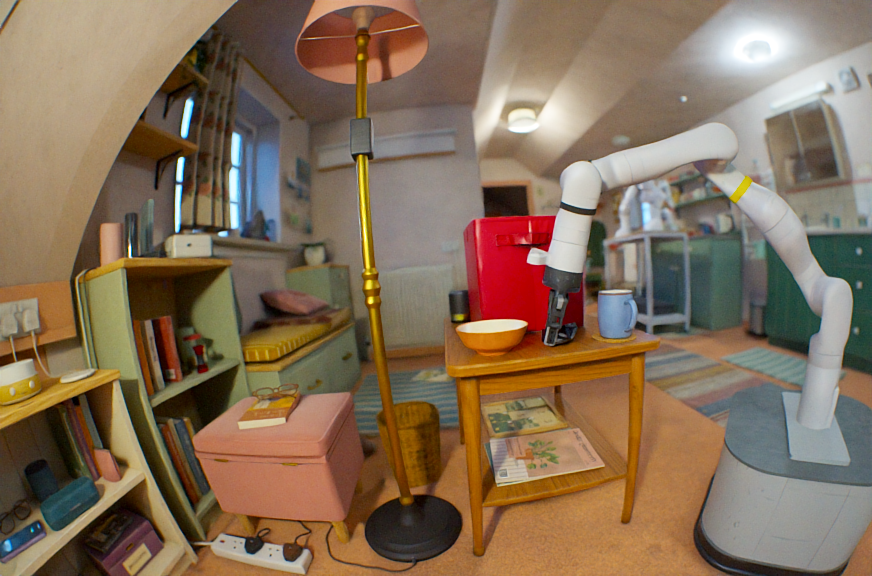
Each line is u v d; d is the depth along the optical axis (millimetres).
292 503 628
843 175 1003
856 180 913
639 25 1406
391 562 633
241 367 1019
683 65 1560
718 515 459
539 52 2090
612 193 4723
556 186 5117
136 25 211
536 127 3672
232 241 1281
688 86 1834
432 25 1378
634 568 516
